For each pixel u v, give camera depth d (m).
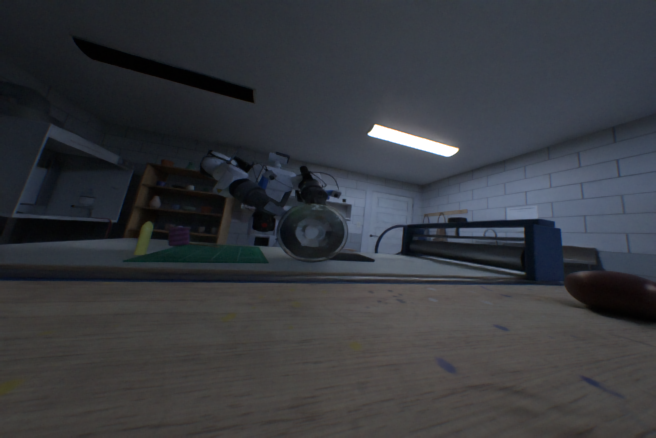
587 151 1.731
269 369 0.097
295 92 1.547
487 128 1.791
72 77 1.602
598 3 0.845
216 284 0.228
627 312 0.235
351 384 0.092
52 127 1.284
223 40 1.166
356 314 0.176
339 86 1.445
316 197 0.551
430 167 2.823
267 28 1.074
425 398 0.088
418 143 2.088
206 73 1.433
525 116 1.588
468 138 1.983
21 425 0.062
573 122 1.609
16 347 0.097
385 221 3.383
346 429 0.070
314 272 0.358
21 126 1.226
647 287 0.229
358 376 0.098
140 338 0.113
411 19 0.969
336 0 0.918
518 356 0.130
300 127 2.057
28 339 0.104
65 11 1.078
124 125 2.364
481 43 1.053
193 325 0.133
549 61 1.118
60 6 1.054
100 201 1.897
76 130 2.010
